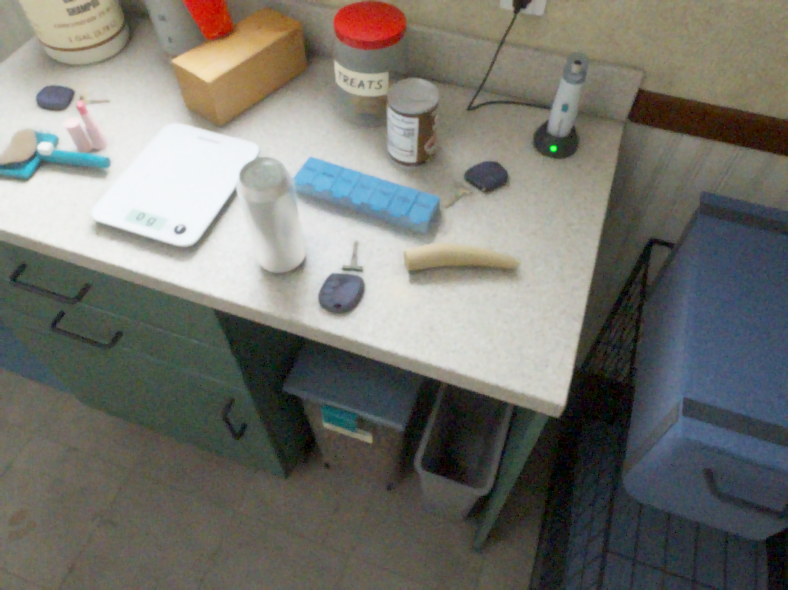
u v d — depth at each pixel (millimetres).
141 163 917
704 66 910
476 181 909
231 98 976
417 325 775
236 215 882
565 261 836
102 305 986
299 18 1063
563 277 820
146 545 1469
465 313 786
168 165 915
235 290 805
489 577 1432
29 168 918
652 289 1068
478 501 1534
